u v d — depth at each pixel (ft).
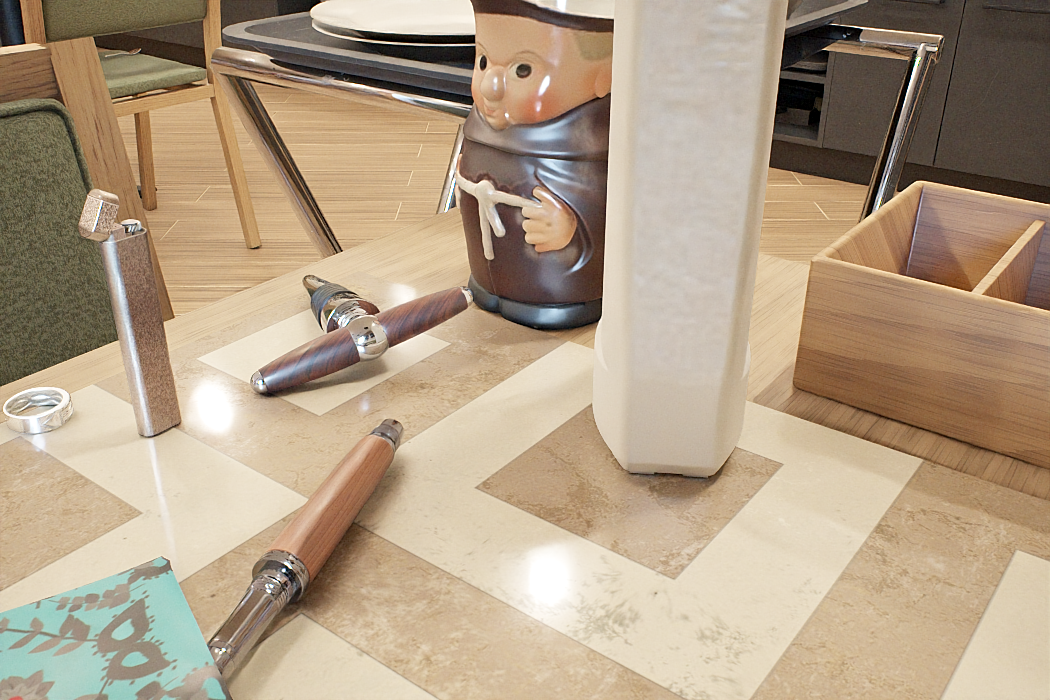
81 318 1.999
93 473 1.081
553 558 0.953
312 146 11.168
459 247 1.702
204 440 1.141
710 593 0.909
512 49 1.266
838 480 1.068
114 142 2.053
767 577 0.928
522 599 0.902
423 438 1.144
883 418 1.205
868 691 0.804
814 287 1.199
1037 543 0.973
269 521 1.005
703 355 0.996
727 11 0.857
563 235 1.326
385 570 0.938
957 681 0.814
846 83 9.479
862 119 9.512
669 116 0.907
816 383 1.246
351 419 1.181
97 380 1.279
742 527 0.996
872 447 1.126
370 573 0.934
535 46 1.250
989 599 0.901
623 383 1.023
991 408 1.120
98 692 0.778
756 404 1.212
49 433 1.154
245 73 2.402
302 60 2.209
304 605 0.895
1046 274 1.389
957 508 1.024
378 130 11.778
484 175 1.352
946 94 8.969
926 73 2.607
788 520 1.006
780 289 1.550
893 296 1.143
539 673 0.822
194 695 0.741
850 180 9.963
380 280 1.553
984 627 0.869
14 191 1.879
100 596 0.892
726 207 0.938
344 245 8.450
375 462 1.031
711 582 0.922
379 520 1.006
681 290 0.974
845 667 0.828
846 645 0.850
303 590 0.880
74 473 1.081
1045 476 1.096
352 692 0.804
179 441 1.139
